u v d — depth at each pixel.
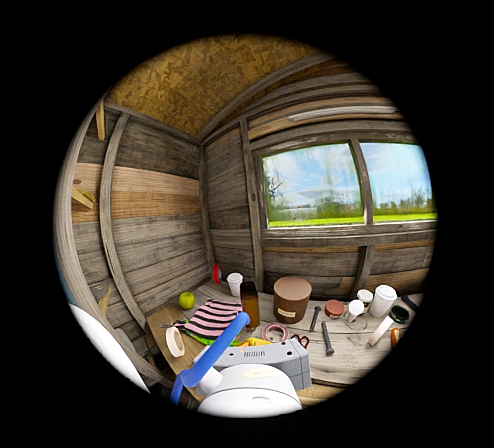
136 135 0.269
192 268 0.646
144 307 0.306
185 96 0.272
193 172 0.670
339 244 0.321
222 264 0.743
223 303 0.459
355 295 0.270
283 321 0.305
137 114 0.204
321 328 0.225
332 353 0.116
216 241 0.748
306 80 0.222
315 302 0.369
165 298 0.429
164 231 0.495
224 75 0.218
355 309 0.177
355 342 0.107
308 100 0.270
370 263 0.240
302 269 0.458
